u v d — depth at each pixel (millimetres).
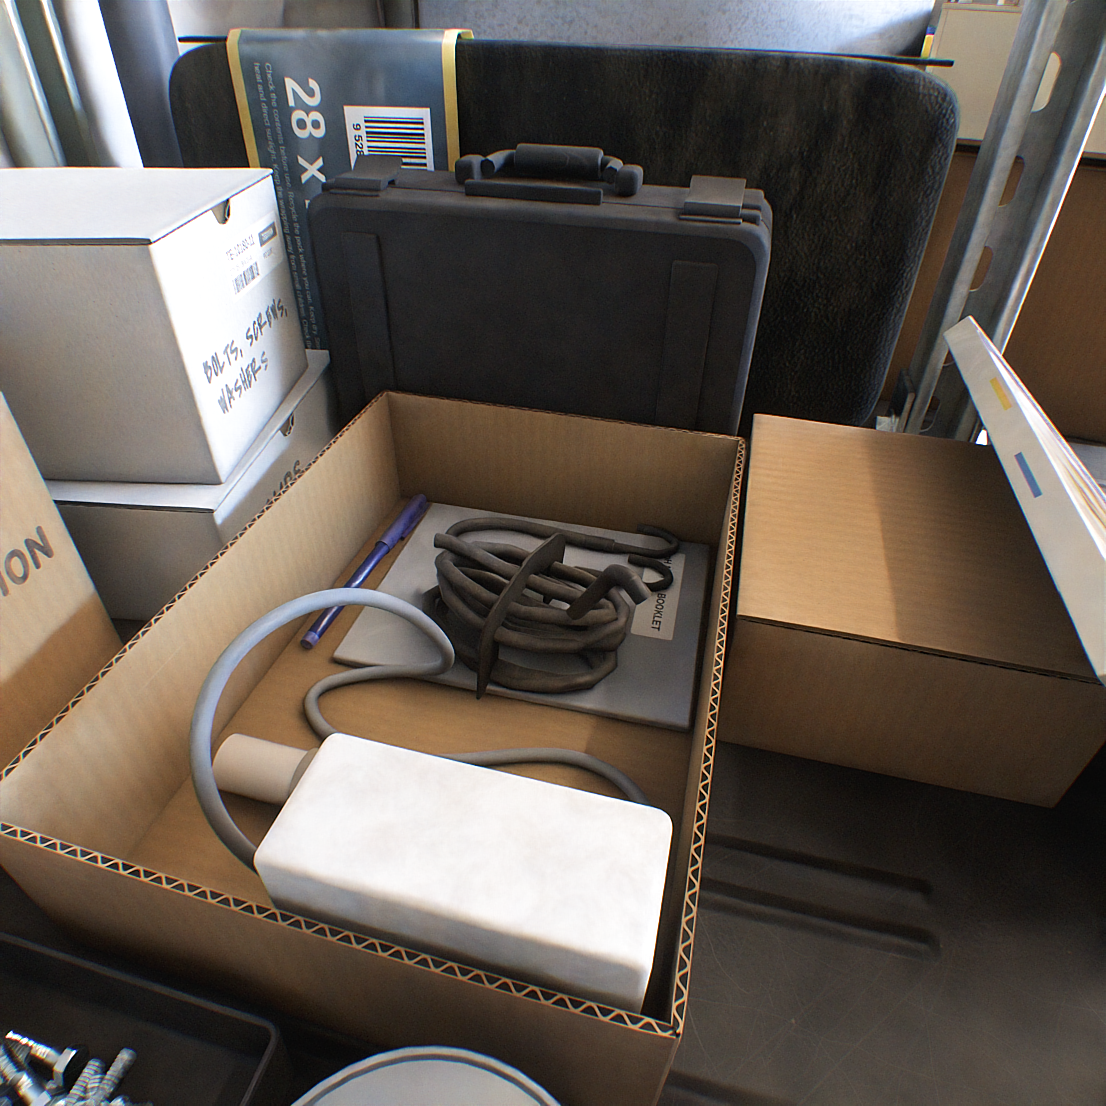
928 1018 257
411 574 435
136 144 621
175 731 315
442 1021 213
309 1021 255
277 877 198
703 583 433
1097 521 280
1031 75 353
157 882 208
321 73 475
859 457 408
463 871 192
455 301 428
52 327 324
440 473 490
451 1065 177
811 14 614
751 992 265
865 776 340
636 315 406
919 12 685
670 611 413
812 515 361
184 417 351
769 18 608
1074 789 334
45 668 329
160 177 396
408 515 477
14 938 240
